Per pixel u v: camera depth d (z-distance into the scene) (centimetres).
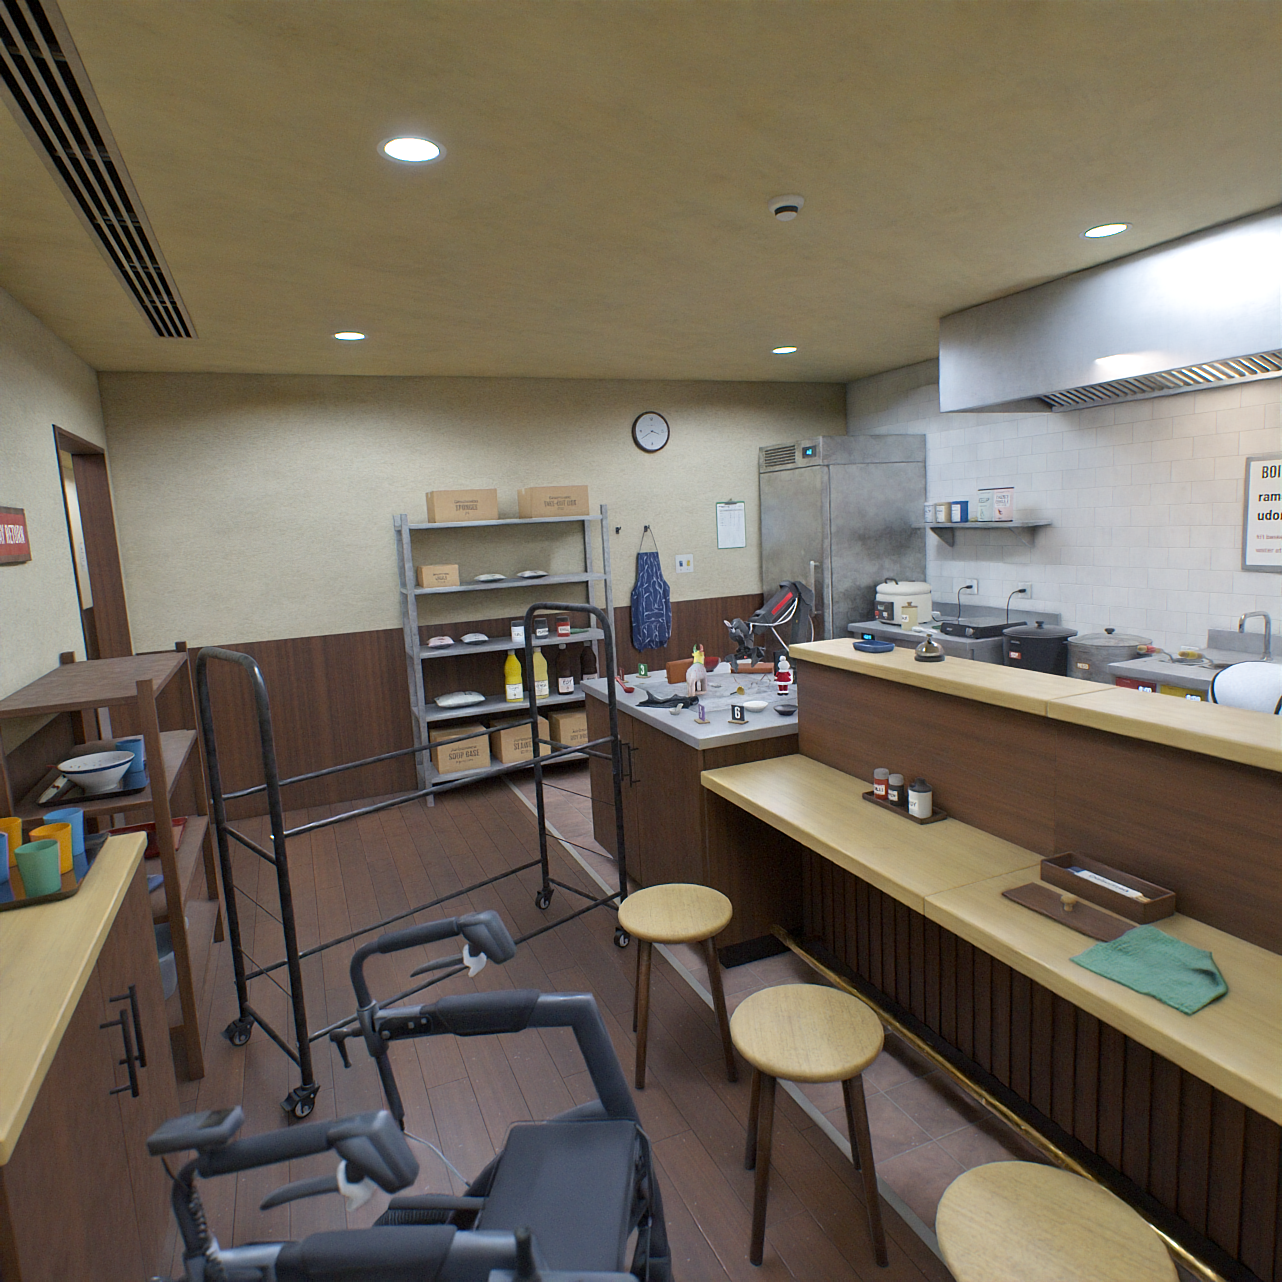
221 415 451.2
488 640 512.6
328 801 494.4
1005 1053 213.1
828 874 278.9
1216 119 204.1
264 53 155.0
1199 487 380.1
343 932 335.0
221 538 457.5
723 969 292.9
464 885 372.9
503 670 527.4
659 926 230.6
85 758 252.7
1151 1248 124.7
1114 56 172.1
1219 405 368.5
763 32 156.8
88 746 302.9
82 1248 127.0
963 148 213.1
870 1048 174.3
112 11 140.5
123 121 177.1
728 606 585.8
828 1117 219.1
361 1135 92.2
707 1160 206.7
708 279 319.6
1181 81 184.2
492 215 241.9
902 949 247.0
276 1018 277.5
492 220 245.8
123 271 288.3
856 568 525.4
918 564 544.2
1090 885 171.9
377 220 241.0
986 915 169.5
